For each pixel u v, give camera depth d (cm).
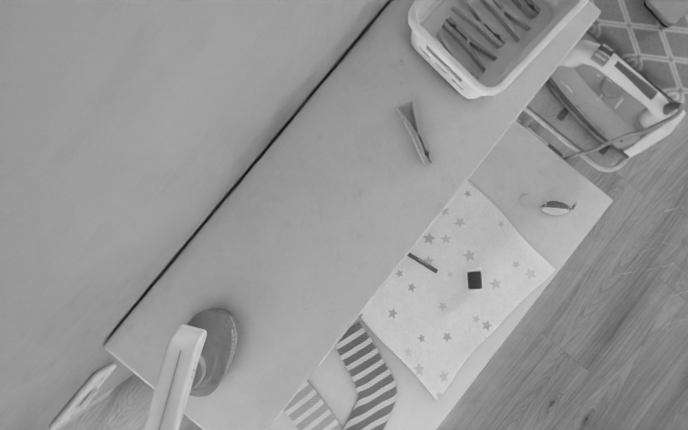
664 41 128.0
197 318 67.4
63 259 43.0
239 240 76.9
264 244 77.0
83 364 75.2
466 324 125.2
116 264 56.0
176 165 50.5
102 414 204.5
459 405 209.7
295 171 77.7
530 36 79.9
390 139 78.5
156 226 58.8
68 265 44.8
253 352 76.1
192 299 76.2
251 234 77.0
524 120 211.9
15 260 36.1
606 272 214.7
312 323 76.6
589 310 213.7
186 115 44.1
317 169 77.9
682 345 214.3
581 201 128.1
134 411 205.0
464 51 79.4
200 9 33.9
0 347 44.6
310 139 78.1
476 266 126.0
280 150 77.8
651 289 215.1
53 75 26.1
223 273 76.5
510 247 126.5
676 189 217.7
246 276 76.6
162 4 29.9
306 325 76.6
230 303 76.4
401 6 79.6
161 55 33.7
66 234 40.2
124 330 75.6
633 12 128.1
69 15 24.2
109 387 110.0
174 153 47.8
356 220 77.7
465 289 125.6
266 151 77.8
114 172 39.8
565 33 80.4
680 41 128.2
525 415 210.5
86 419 204.1
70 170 34.0
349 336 123.2
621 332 213.7
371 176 78.1
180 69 37.3
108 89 31.2
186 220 68.3
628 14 128.0
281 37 50.7
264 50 49.2
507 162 127.9
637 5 128.2
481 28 78.4
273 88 60.4
